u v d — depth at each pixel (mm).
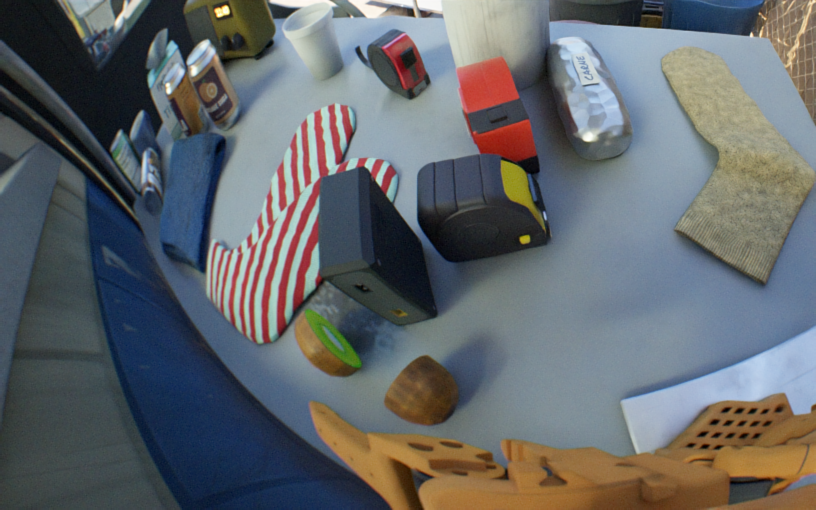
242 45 368
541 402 164
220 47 347
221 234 178
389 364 162
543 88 411
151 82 153
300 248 201
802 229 277
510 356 189
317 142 301
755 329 209
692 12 1162
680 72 434
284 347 129
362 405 124
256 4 384
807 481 81
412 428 124
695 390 168
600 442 143
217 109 263
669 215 290
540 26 384
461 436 131
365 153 310
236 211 211
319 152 291
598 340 205
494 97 291
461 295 220
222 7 321
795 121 389
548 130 360
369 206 162
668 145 354
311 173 268
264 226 208
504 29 349
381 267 143
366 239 145
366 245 142
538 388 173
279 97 354
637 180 318
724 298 231
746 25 1179
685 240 272
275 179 251
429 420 115
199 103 257
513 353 191
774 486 68
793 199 294
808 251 260
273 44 450
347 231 143
